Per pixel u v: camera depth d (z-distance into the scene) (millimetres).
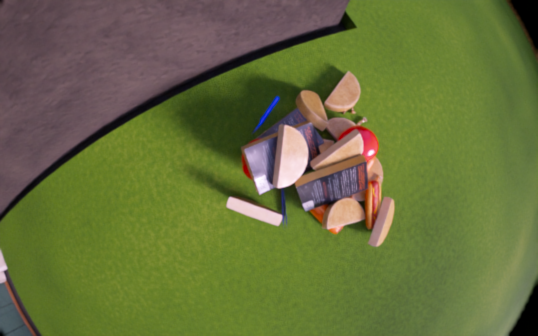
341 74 736
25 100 372
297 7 595
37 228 726
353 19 745
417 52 738
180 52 601
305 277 710
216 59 726
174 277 714
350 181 625
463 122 724
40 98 414
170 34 506
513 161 712
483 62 735
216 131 732
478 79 731
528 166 707
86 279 716
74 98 517
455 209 710
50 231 725
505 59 737
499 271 686
